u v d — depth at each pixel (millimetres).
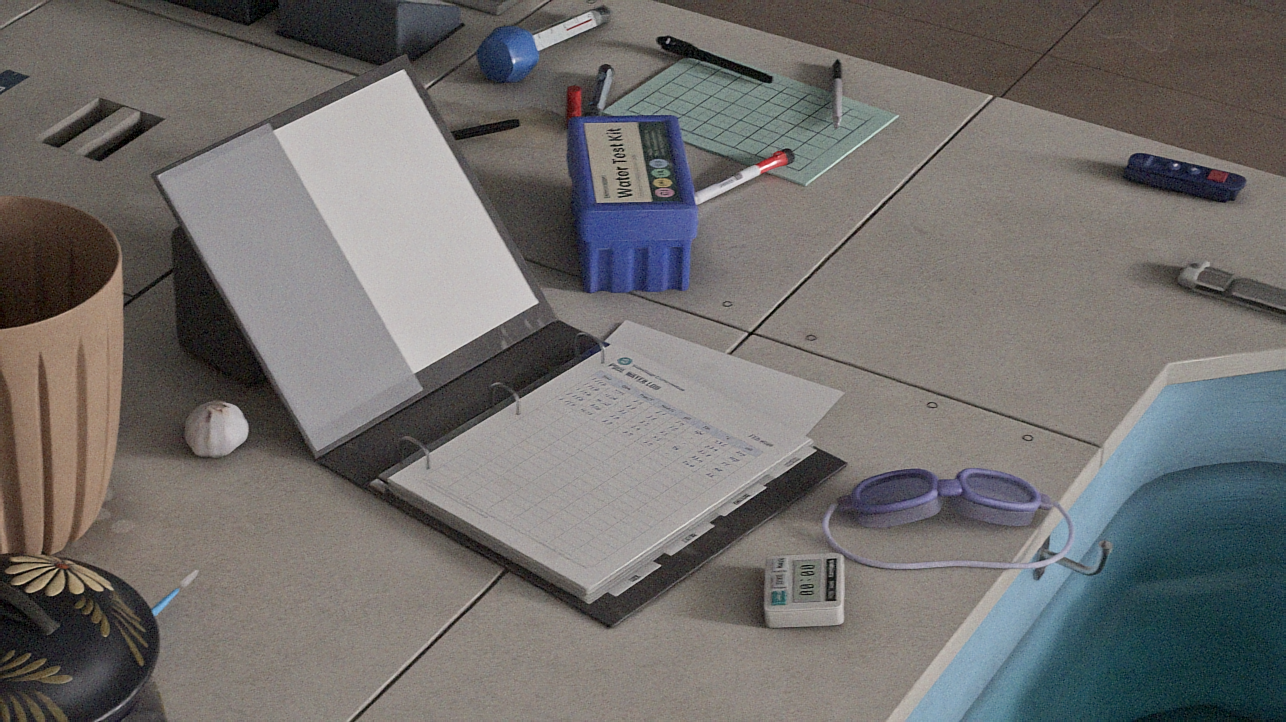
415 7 3005
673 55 3058
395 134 2572
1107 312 2659
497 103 2959
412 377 2502
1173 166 2848
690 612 2272
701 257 2719
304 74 3002
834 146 2899
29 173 2816
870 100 2988
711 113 2949
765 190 2827
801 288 2678
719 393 2528
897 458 2455
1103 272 2718
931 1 4137
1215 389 2650
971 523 2381
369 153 2549
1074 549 2541
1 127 2890
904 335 2616
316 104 2532
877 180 2850
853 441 2475
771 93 2988
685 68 3029
